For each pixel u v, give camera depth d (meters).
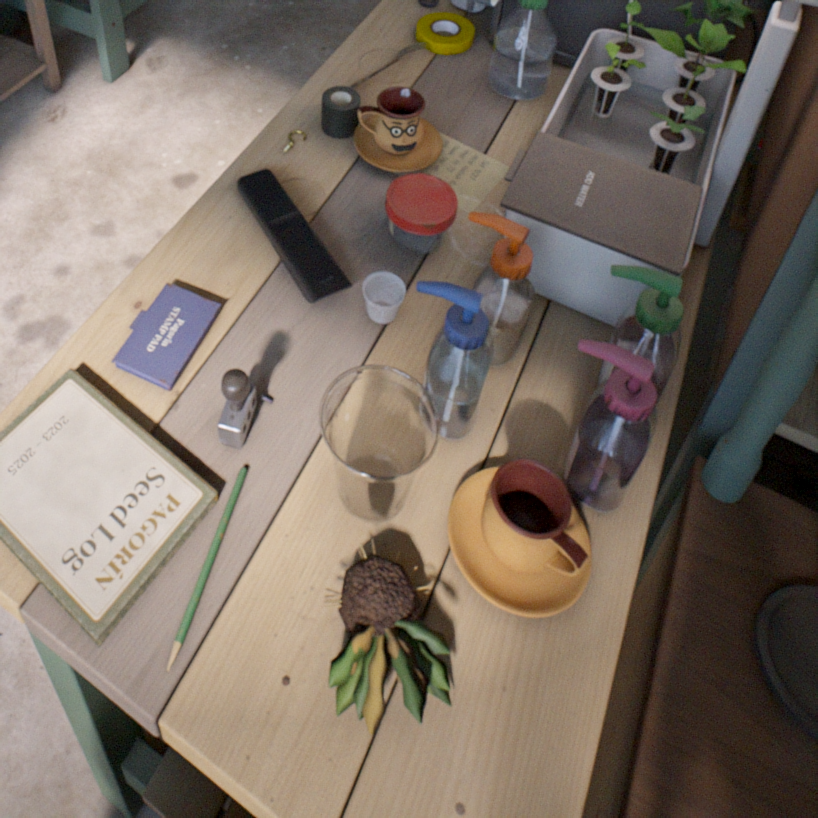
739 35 1.254
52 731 1.280
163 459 0.724
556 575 0.651
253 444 0.748
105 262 2.025
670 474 0.894
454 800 0.549
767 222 0.797
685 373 1.190
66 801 1.213
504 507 0.682
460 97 1.145
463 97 1.145
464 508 0.691
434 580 0.657
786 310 0.690
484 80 1.175
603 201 0.820
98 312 0.867
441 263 0.911
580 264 0.811
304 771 0.562
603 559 0.666
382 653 0.583
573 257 0.810
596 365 0.807
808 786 0.566
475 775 0.559
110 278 1.985
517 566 0.634
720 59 1.059
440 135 1.059
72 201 2.193
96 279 1.983
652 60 1.059
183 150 2.347
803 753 0.580
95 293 1.950
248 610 0.641
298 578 0.658
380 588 0.616
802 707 0.596
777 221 0.743
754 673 0.619
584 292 0.829
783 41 0.761
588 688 0.597
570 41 1.161
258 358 0.820
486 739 0.574
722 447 0.702
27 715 1.297
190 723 0.584
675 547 0.702
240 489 0.713
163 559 0.660
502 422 0.762
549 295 0.859
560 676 0.603
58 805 1.209
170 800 1.032
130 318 0.860
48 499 0.698
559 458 0.733
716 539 0.695
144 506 0.692
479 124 1.098
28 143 2.382
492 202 0.984
